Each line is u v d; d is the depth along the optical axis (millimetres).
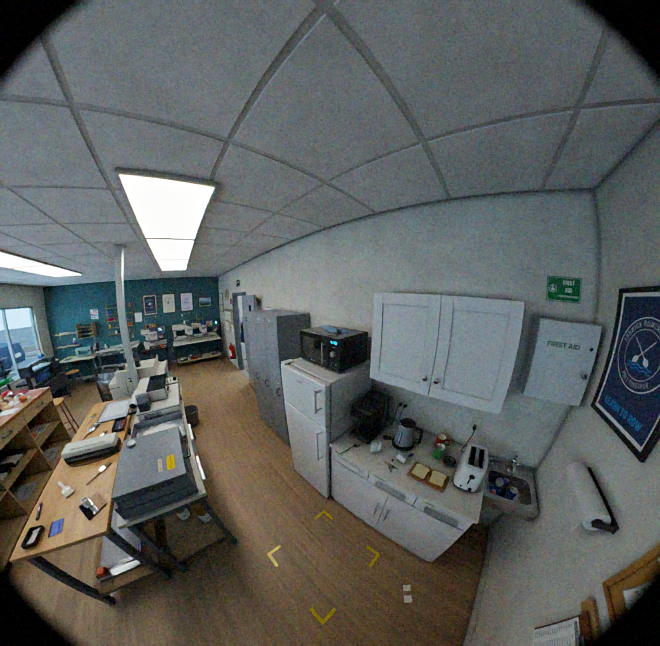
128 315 3474
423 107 345
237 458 1817
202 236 1636
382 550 836
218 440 2063
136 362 1595
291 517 1161
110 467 578
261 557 754
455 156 549
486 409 740
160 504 510
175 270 3316
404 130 473
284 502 1319
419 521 732
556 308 609
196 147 479
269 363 2106
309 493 1453
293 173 820
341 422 1330
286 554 810
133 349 3302
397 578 599
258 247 2433
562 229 508
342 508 1279
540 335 616
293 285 2333
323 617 379
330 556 815
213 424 2379
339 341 1260
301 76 269
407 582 557
